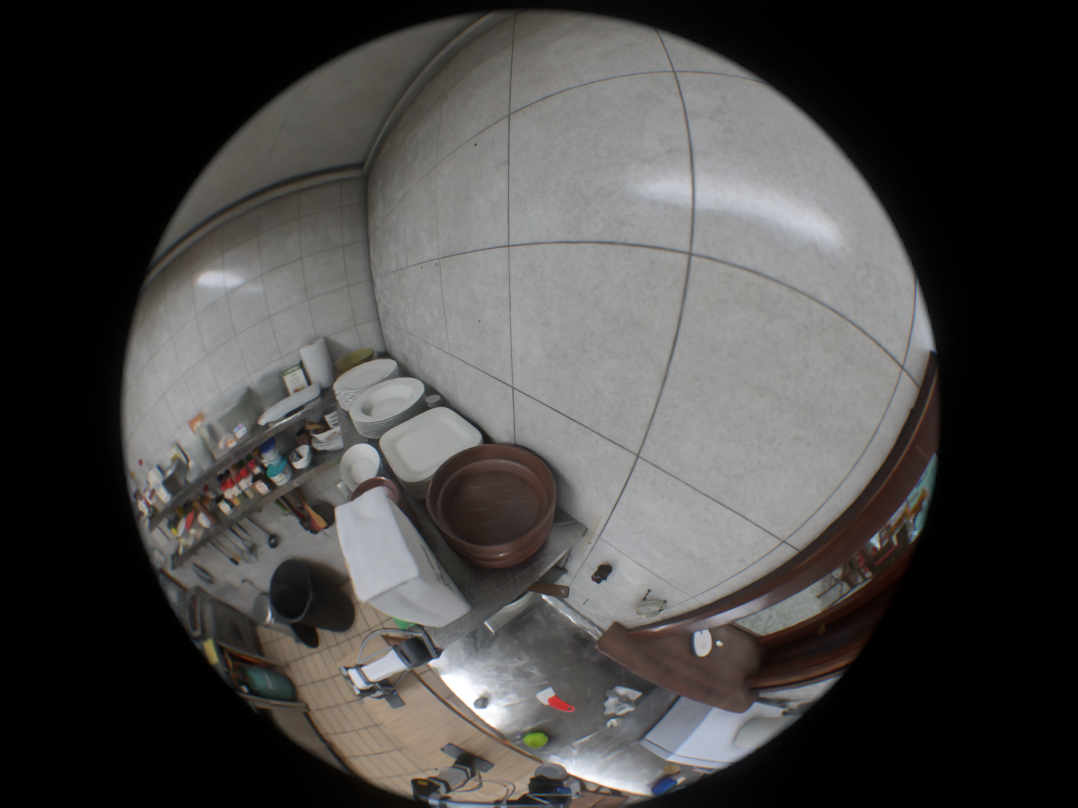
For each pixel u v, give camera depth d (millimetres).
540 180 165
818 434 87
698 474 189
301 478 697
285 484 639
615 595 407
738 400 139
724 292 116
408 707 292
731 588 180
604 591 435
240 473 481
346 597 1107
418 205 333
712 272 116
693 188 88
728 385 142
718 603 193
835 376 66
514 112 116
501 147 161
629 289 171
